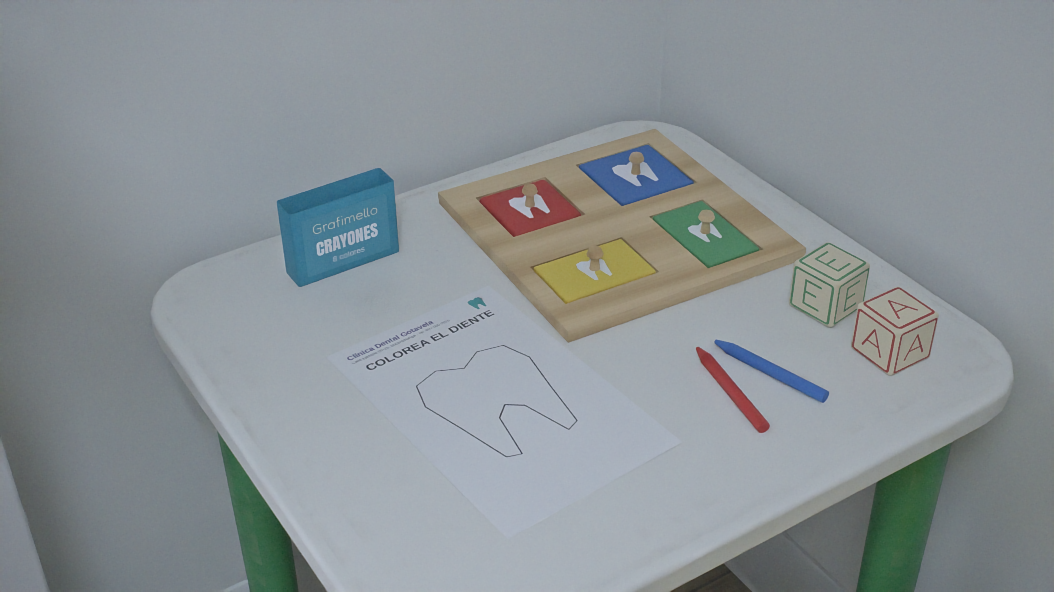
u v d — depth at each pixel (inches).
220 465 47.19
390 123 43.79
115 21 36.97
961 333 38.18
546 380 36.69
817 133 43.11
